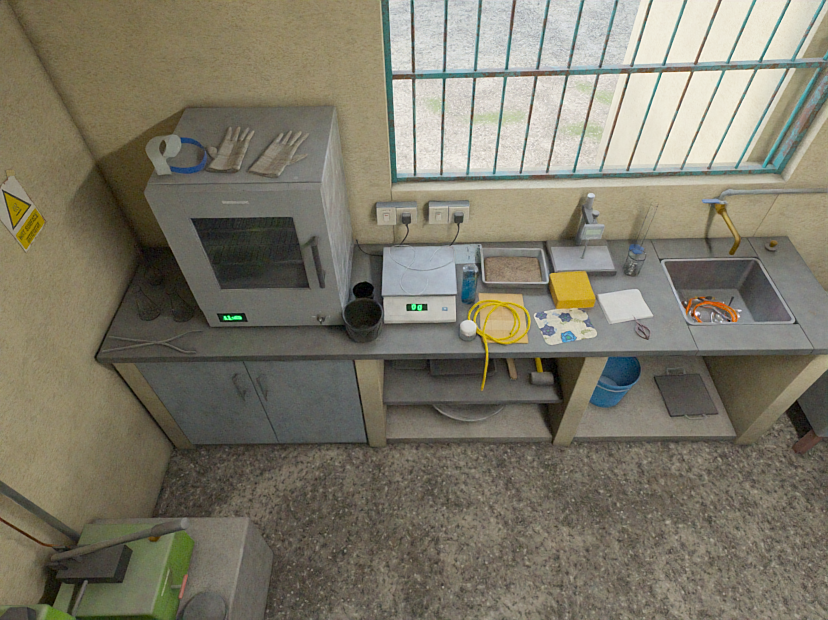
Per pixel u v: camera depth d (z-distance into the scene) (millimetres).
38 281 1805
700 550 2387
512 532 2452
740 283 2442
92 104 1957
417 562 2379
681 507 2509
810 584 2293
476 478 2619
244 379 2255
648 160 3264
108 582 1733
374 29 1756
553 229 2397
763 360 2455
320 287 1864
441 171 2249
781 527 2443
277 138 1779
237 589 1929
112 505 2217
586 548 2401
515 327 2118
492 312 2171
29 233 1764
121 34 1773
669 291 2227
